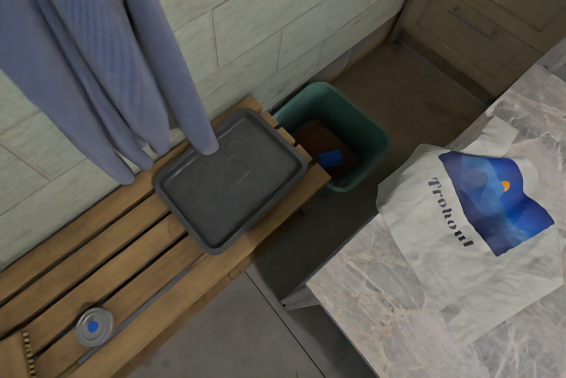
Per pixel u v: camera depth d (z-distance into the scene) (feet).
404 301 2.074
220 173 3.451
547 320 2.029
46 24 1.423
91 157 1.865
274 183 3.404
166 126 2.025
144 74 1.626
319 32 4.057
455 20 4.925
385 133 4.467
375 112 5.502
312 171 3.479
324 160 4.657
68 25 1.281
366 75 5.833
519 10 4.215
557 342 1.978
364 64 5.939
